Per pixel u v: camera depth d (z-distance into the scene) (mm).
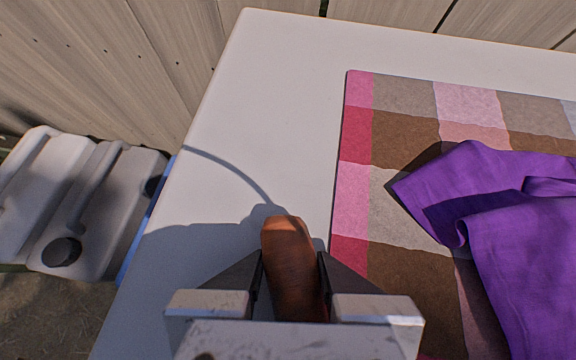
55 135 578
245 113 175
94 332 733
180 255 132
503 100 182
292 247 107
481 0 239
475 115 175
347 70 196
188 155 159
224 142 164
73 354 708
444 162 140
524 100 183
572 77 198
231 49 204
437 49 210
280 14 226
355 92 182
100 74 474
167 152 806
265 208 144
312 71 195
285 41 210
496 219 114
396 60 202
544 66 203
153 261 130
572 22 241
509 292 112
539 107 180
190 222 140
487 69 200
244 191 149
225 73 192
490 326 118
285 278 102
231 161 158
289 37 212
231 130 168
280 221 113
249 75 191
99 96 553
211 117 173
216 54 369
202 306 77
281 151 162
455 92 185
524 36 261
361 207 143
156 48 382
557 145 165
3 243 475
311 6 276
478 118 174
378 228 138
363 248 133
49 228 489
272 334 62
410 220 140
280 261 105
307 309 98
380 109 176
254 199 147
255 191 149
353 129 167
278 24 220
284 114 175
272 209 144
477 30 265
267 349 58
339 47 208
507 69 201
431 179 141
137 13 329
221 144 163
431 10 257
